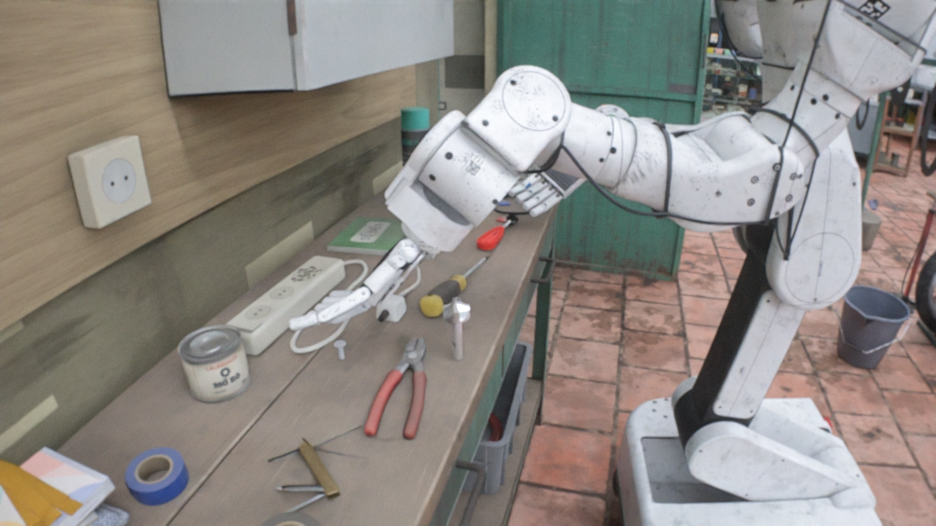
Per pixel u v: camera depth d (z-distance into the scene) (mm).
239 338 595
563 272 2800
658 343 2194
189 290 733
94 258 542
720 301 2504
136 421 542
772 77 739
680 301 2516
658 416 1241
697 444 943
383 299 599
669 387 1928
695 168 547
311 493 469
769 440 953
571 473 1568
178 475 452
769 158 524
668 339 2219
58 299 512
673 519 964
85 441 504
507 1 2333
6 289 430
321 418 564
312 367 648
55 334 510
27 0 401
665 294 2576
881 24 444
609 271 2753
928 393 1772
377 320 749
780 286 766
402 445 530
